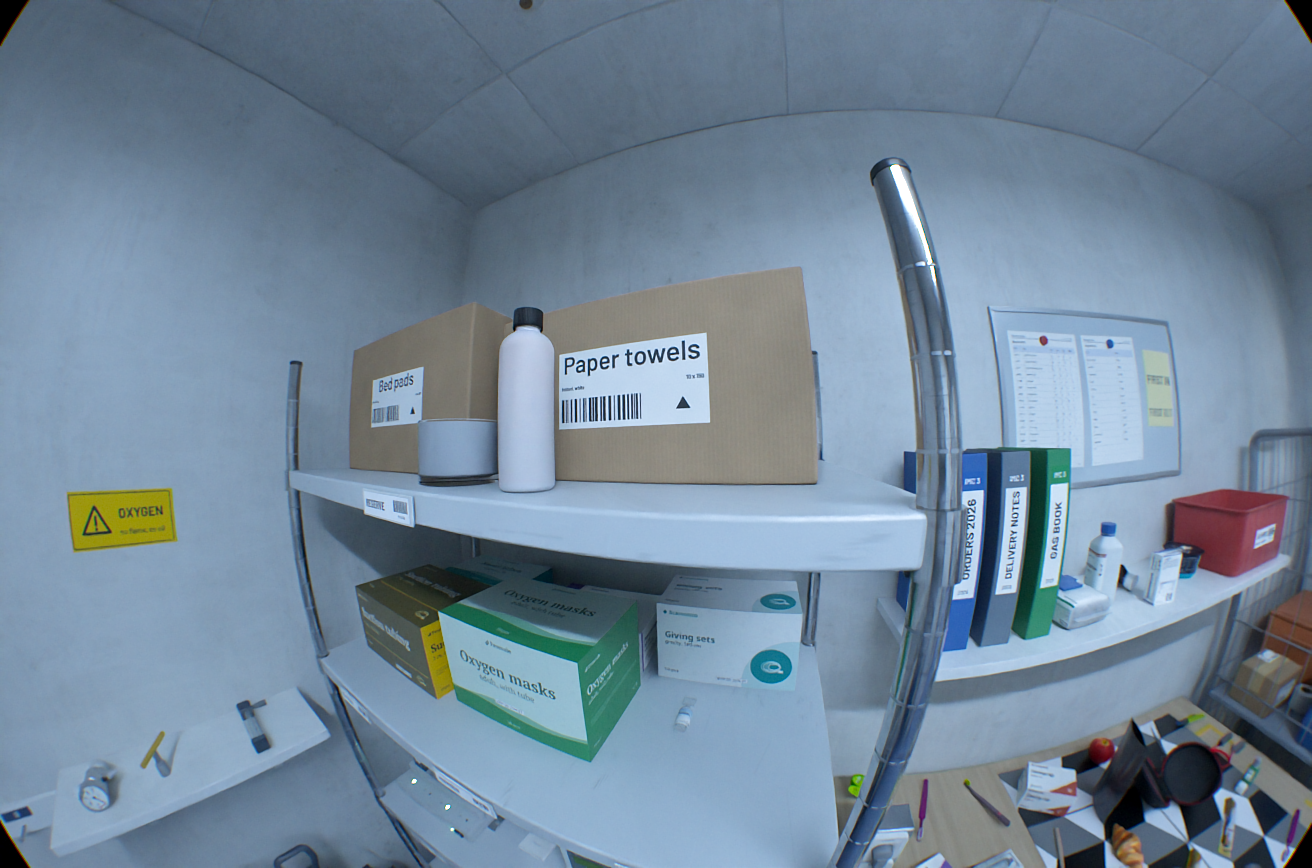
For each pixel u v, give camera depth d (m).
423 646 0.404
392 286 0.739
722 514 0.177
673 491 0.268
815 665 0.505
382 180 0.645
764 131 0.671
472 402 0.407
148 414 0.215
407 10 0.277
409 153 0.660
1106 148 0.302
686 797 0.271
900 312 0.581
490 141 0.699
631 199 0.788
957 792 0.384
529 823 0.226
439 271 0.888
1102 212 0.353
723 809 0.250
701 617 0.501
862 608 0.591
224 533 0.347
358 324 0.656
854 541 0.151
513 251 0.917
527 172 0.849
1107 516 0.384
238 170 0.290
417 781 0.461
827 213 0.628
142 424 0.204
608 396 0.341
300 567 0.418
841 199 0.616
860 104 0.565
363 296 0.660
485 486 0.309
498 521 0.225
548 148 0.764
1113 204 0.331
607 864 0.194
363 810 0.411
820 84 0.534
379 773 0.505
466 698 0.402
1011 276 0.484
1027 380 0.475
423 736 0.318
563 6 0.362
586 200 0.835
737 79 0.556
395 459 0.457
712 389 0.302
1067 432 0.436
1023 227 0.461
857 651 0.587
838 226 0.620
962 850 0.242
